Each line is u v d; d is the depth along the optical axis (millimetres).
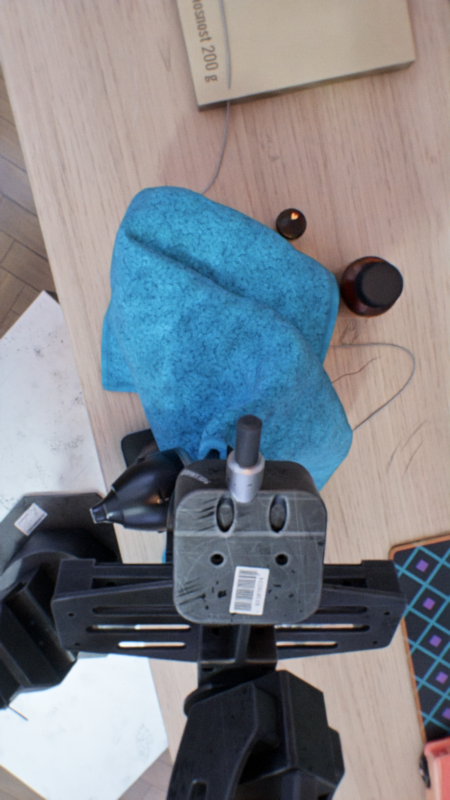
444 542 585
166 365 402
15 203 1220
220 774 207
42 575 666
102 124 527
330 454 456
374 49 512
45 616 623
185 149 533
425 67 532
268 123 533
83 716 788
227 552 195
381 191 544
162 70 524
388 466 577
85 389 556
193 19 503
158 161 533
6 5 512
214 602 200
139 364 413
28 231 1227
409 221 549
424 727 609
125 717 790
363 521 583
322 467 485
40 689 601
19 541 745
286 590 200
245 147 535
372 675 604
